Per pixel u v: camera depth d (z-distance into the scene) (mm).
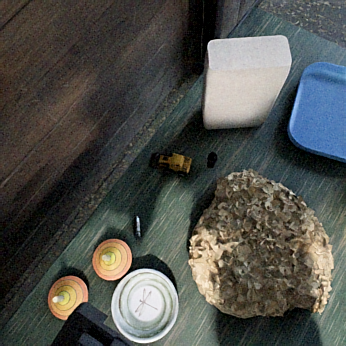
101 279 458
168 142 527
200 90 559
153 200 494
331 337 415
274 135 520
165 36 932
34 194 810
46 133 711
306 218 424
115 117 944
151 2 777
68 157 845
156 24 852
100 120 879
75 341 185
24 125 637
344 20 1272
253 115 486
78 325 185
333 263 447
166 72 1079
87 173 990
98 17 646
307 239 405
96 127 882
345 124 517
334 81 547
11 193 722
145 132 1151
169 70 1090
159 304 434
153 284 442
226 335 423
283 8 1312
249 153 512
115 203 496
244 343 419
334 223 466
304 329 420
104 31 687
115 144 1046
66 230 1038
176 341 425
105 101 845
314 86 546
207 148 519
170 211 486
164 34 920
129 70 863
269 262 403
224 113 477
